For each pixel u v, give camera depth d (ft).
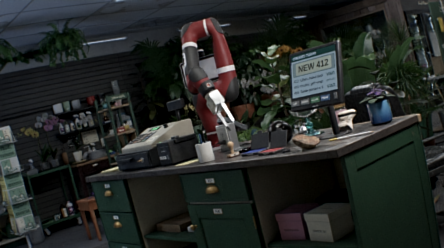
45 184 24.424
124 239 11.334
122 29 27.787
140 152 10.459
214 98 9.134
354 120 11.345
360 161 6.851
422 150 8.020
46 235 22.665
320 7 38.365
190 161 9.622
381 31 32.775
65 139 25.188
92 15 22.372
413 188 7.705
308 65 7.884
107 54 27.670
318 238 7.531
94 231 21.554
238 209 8.264
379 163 7.164
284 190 8.485
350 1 38.584
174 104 11.067
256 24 35.303
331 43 7.580
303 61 7.972
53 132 25.058
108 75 27.493
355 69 14.569
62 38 20.842
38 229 21.495
